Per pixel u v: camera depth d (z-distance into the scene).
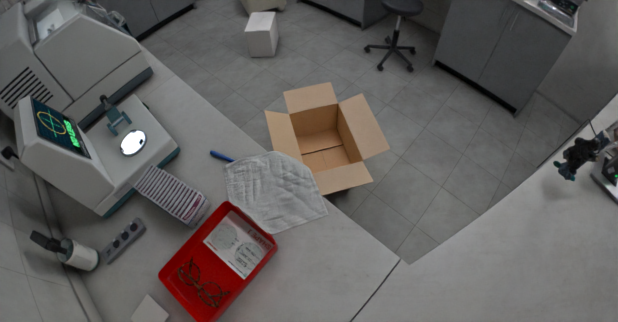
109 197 0.624
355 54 2.334
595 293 0.524
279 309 0.563
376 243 0.636
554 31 1.308
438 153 1.818
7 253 0.365
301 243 0.639
